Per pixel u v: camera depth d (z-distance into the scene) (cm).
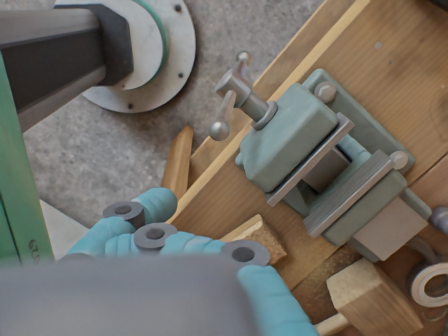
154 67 117.0
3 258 21.7
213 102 136.6
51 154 142.7
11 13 64.1
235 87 34.1
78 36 92.0
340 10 97.4
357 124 42.5
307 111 29.9
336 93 41.0
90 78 100.0
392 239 37.2
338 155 36.5
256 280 10.5
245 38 127.7
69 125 138.2
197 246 12.2
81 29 94.4
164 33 116.8
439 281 55.1
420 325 50.4
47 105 73.2
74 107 135.5
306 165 31.3
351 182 33.9
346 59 41.2
